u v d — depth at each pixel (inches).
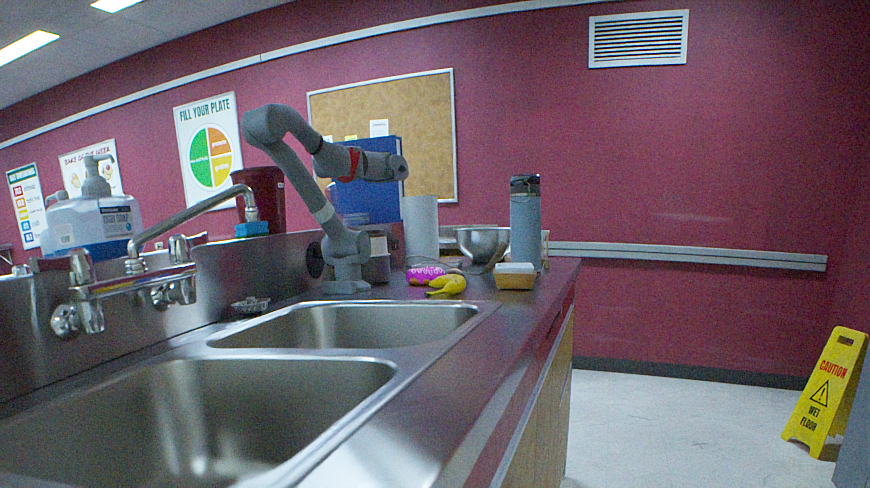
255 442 29.80
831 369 92.07
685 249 127.59
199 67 150.86
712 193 120.30
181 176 170.36
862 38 94.27
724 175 117.44
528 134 130.09
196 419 30.25
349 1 128.75
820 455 95.60
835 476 84.28
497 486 27.80
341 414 27.10
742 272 125.51
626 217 130.70
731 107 110.30
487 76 126.81
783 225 117.02
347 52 135.33
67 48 140.74
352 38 132.28
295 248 48.79
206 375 29.24
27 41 130.57
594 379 144.14
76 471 24.33
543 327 34.00
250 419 29.32
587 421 116.39
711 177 118.79
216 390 29.44
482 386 20.42
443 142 137.97
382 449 15.60
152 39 146.48
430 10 123.62
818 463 92.54
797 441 102.08
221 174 164.68
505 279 44.34
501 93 127.63
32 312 25.33
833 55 97.77
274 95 147.62
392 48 131.13
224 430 30.31
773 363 131.80
